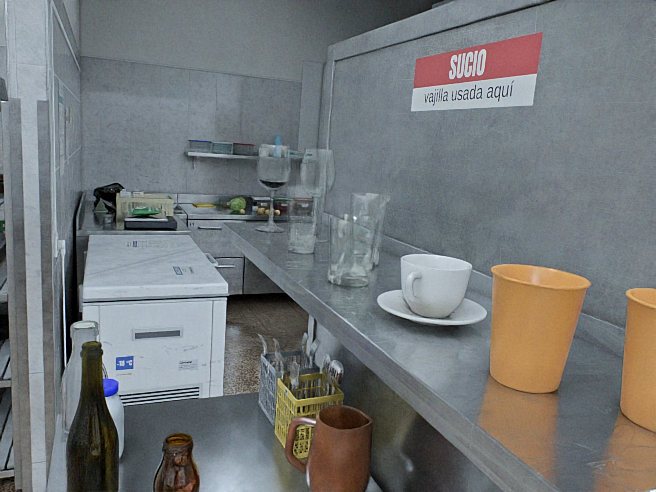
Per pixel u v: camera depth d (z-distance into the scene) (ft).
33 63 6.041
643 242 1.798
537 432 1.293
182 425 4.013
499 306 1.522
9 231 6.519
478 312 2.060
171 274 8.476
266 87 16.877
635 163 1.824
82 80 14.916
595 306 1.974
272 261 2.888
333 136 4.213
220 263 15.113
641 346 1.334
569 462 1.174
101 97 15.179
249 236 3.564
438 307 1.993
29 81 6.061
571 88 2.073
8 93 5.997
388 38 3.359
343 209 4.041
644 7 1.793
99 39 14.871
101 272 8.283
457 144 2.740
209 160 16.666
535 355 1.473
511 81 2.375
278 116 17.208
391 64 3.364
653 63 1.764
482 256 2.562
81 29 14.660
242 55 16.406
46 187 6.336
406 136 3.200
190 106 16.133
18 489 7.186
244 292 15.558
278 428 4.072
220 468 3.530
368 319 2.041
